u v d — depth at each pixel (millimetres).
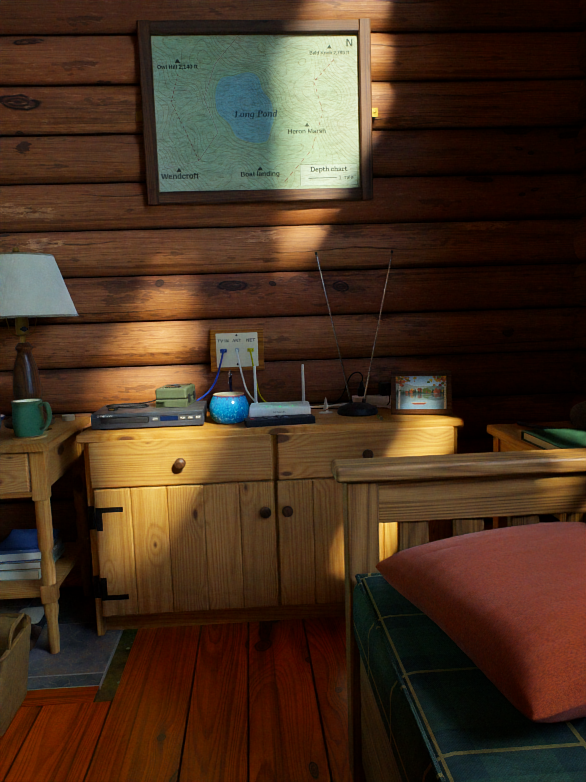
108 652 1788
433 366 2242
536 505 1224
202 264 2148
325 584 1884
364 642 1052
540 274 2224
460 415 2264
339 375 2223
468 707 775
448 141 2146
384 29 2104
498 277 2214
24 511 2216
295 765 1317
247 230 2154
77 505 2109
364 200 2142
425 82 2134
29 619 1580
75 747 1395
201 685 1613
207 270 2165
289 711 1496
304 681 1616
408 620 997
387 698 876
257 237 2146
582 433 1471
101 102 2063
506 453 1244
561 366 2266
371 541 1201
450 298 2215
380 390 2167
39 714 1516
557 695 682
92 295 2132
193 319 2205
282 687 1593
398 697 830
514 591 827
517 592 823
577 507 1230
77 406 2190
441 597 888
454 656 890
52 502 2234
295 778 1280
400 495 1205
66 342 2151
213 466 1820
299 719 1466
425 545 1021
